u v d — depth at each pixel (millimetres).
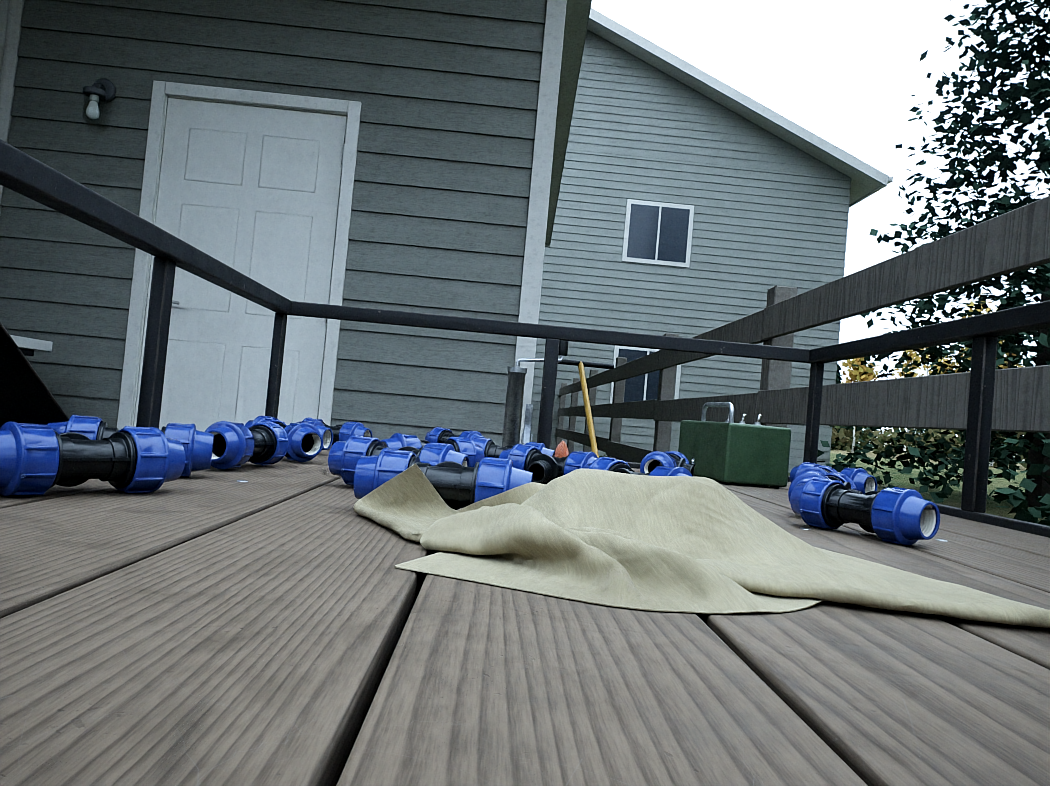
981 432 1102
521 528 456
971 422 1120
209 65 3789
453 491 628
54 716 205
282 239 3790
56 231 3736
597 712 242
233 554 427
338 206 3783
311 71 3810
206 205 3782
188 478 763
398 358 3784
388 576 407
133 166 3764
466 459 801
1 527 444
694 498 576
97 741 193
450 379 3796
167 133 3784
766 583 434
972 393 1124
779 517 896
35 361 3711
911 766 222
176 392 3749
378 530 552
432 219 3818
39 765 178
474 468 630
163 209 3773
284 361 3774
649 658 303
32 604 312
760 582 435
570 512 536
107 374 3732
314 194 3805
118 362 3729
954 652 354
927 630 393
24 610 293
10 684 223
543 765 201
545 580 426
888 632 381
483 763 199
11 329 3721
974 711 274
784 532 596
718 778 203
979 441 1102
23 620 281
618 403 7029
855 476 1231
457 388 3793
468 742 211
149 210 3743
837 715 258
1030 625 410
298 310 1659
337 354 3772
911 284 2120
